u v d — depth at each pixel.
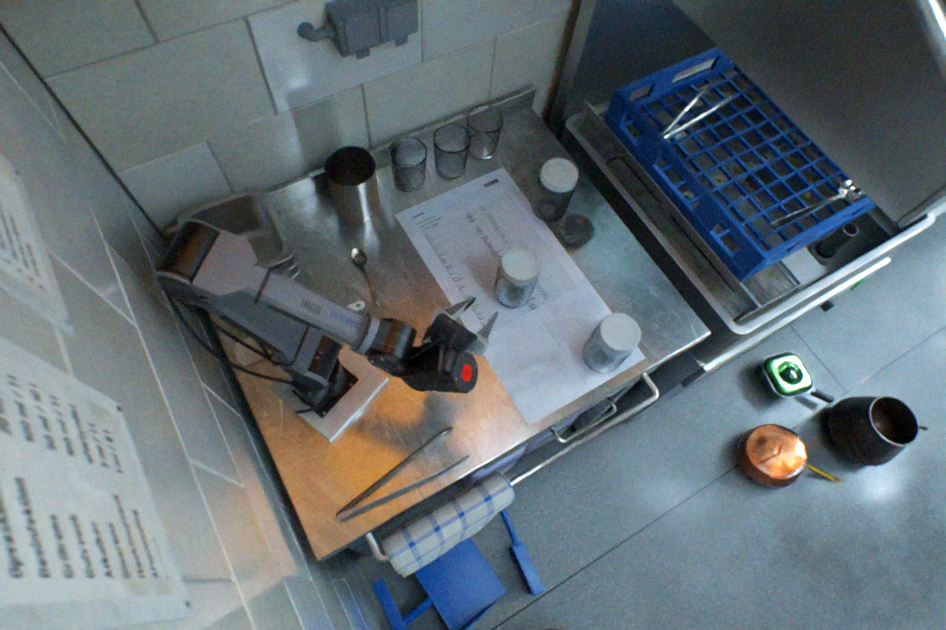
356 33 0.914
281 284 0.713
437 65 1.137
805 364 2.117
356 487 0.991
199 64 0.878
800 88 0.823
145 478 0.445
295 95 1.020
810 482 1.937
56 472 0.323
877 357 2.149
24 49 0.738
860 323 2.204
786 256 1.235
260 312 0.818
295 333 0.871
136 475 0.429
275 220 1.015
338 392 1.024
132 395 0.518
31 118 0.640
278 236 1.036
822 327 2.186
